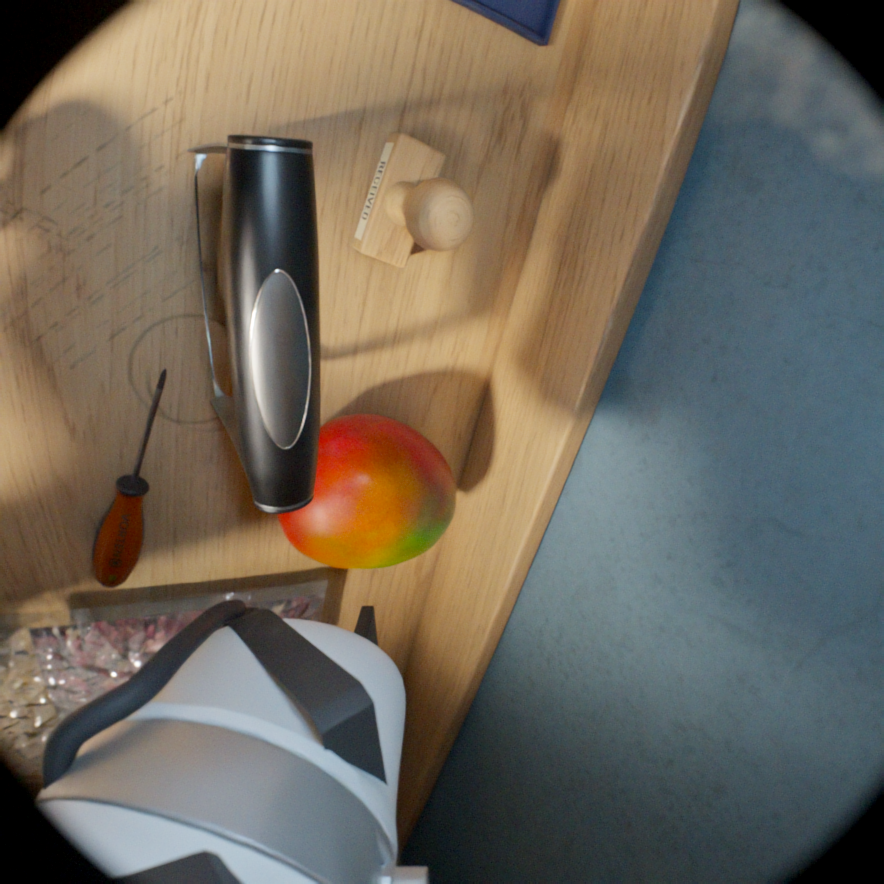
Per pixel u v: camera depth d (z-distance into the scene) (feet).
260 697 0.345
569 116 0.885
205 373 0.844
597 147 0.833
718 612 0.758
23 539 0.821
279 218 0.427
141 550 0.894
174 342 0.791
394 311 0.956
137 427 0.832
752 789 0.693
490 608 1.199
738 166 0.685
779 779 0.656
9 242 0.596
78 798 0.211
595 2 0.797
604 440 0.957
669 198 0.755
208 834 0.208
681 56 0.667
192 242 0.726
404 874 0.276
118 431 0.818
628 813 0.918
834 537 0.604
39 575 0.871
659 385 0.843
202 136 0.656
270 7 0.601
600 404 0.962
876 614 0.555
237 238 0.429
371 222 0.783
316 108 0.707
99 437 0.806
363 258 0.872
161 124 0.621
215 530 1.022
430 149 0.762
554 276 0.952
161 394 0.784
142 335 0.760
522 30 0.755
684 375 0.799
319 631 0.435
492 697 1.342
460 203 0.652
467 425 1.209
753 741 0.698
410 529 0.893
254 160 0.397
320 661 0.354
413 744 1.653
